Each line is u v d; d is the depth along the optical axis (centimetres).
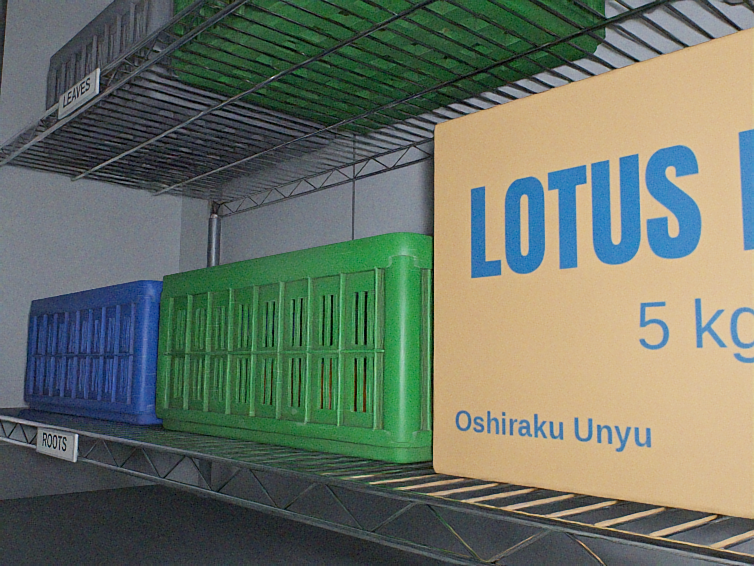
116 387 90.1
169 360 79.8
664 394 37.6
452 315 48.2
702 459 36.0
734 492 34.8
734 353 35.3
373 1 68.5
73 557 95.0
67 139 111.7
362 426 56.0
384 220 113.0
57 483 141.6
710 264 36.5
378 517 108.2
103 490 146.5
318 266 60.8
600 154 41.5
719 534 72.1
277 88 87.2
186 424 76.5
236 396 69.8
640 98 40.1
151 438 70.5
